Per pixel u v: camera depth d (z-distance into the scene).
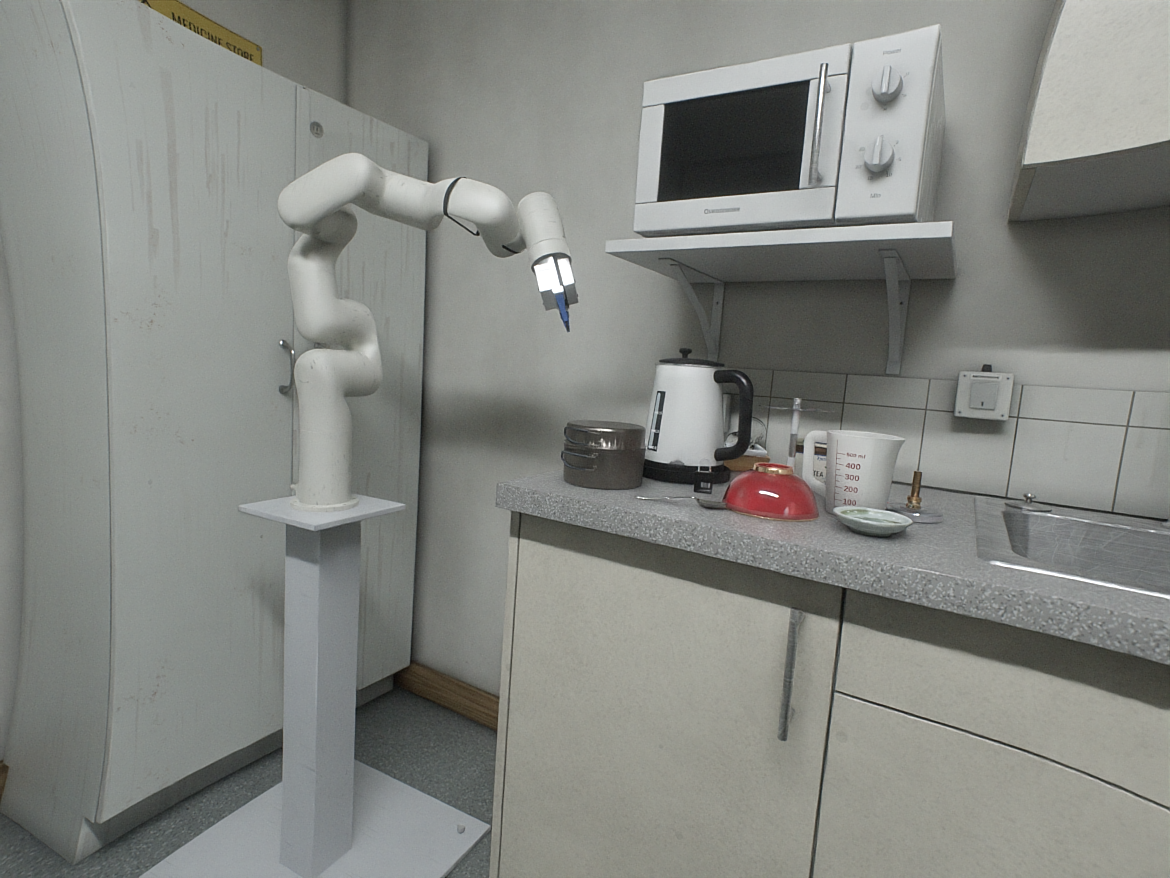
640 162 1.108
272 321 1.481
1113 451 1.082
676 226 1.080
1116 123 0.814
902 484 1.259
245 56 1.757
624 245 1.125
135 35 1.210
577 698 0.976
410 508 1.920
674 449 1.089
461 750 1.753
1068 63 0.834
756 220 1.009
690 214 1.066
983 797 0.697
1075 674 0.647
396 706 1.949
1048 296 1.118
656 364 1.171
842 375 1.300
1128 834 0.645
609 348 1.589
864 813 0.763
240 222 1.392
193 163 1.298
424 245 1.849
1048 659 0.657
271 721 1.602
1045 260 1.117
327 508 1.204
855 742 0.763
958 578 0.660
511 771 1.056
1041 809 0.673
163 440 1.309
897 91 0.883
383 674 1.911
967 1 1.159
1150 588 0.661
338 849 1.335
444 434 1.910
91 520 1.300
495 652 1.855
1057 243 1.107
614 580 0.927
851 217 0.938
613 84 1.537
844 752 0.771
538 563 1.000
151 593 1.324
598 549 0.938
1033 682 0.665
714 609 0.847
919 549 0.761
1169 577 0.957
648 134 1.097
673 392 1.094
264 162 1.421
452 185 1.073
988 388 1.128
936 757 0.718
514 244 1.140
